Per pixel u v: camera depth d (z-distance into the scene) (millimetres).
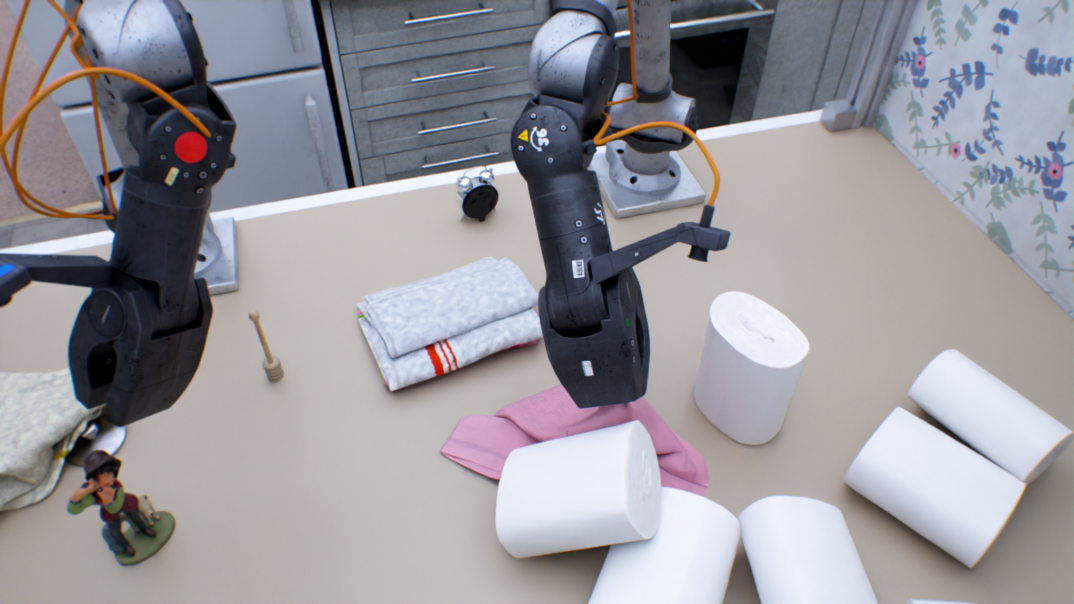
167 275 631
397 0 1717
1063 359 948
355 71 1801
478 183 1088
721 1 1927
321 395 912
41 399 836
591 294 698
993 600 740
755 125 1306
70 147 2761
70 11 744
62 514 804
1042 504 811
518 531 723
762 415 820
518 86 1963
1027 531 790
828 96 2312
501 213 1142
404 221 1130
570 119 691
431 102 1918
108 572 761
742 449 860
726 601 741
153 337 640
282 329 984
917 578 756
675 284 1039
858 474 780
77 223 2470
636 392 715
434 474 839
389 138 1960
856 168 1218
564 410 867
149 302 628
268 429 879
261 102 1728
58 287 1037
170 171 595
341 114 1867
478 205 1105
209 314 689
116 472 705
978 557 721
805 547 690
